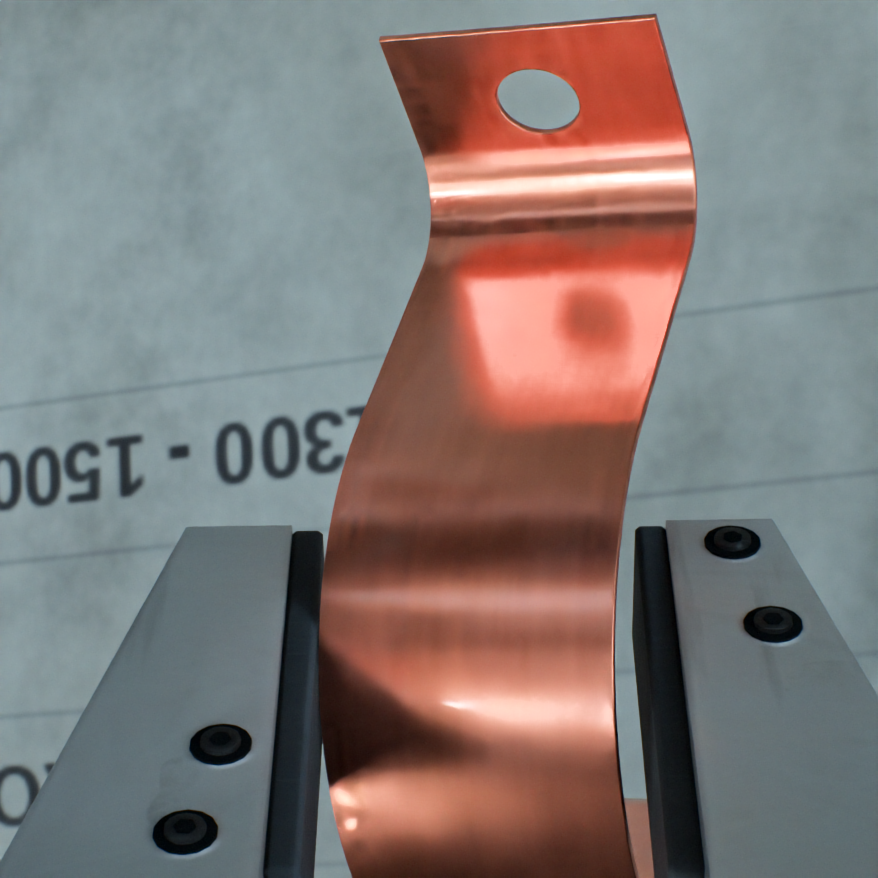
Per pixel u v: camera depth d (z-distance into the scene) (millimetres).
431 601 157
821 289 261
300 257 289
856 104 261
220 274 293
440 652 156
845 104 262
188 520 292
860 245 259
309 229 289
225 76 296
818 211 262
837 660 154
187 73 298
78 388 301
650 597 161
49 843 141
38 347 304
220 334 293
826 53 263
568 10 277
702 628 157
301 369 287
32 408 303
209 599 161
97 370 300
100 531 297
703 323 266
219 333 293
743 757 146
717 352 265
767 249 264
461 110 173
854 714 149
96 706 152
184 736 149
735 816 142
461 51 169
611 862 156
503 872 159
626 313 167
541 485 157
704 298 266
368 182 286
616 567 153
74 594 298
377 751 158
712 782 145
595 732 153
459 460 161
